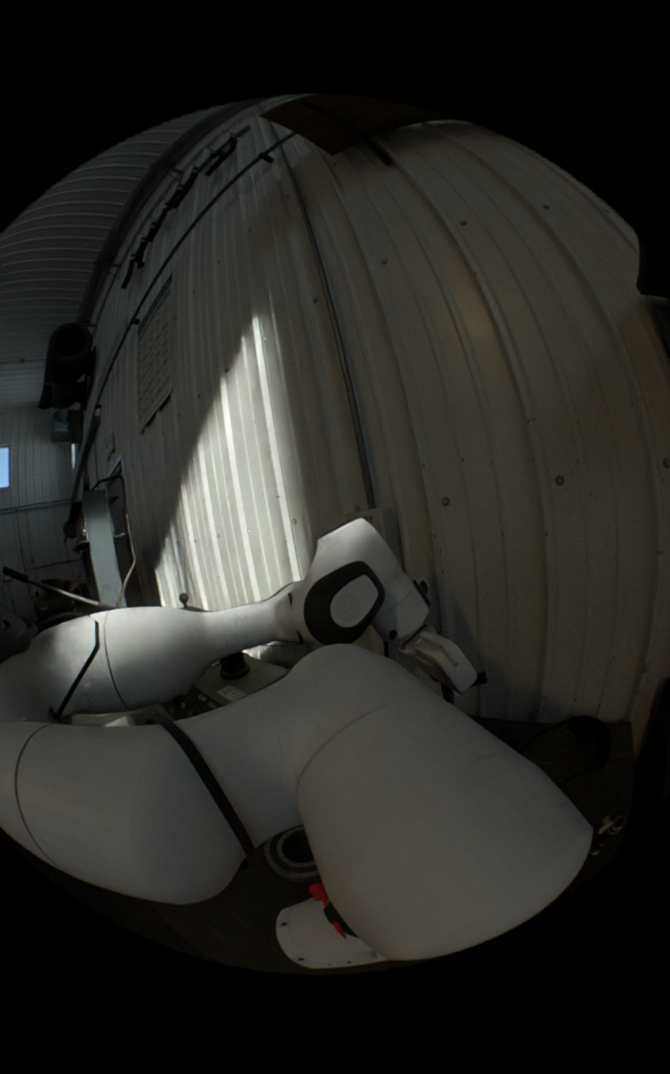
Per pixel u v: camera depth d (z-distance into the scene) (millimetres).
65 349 2641
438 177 362
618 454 343
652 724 275
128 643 234
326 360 714
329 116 247
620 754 246
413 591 402
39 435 5494
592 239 209
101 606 1008
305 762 123
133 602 2568
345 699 144
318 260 617
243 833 94
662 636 295
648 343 234
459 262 438
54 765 75
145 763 92
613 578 376
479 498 537
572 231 236
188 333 1138
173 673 252
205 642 332
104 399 2561
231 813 96
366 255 550
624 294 227
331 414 725
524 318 397
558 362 378
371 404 656
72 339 2520
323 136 368
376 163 433
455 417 535
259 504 978
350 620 338
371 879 53
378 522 608
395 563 401
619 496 352
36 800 54
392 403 622
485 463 517
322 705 145
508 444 481
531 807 55
